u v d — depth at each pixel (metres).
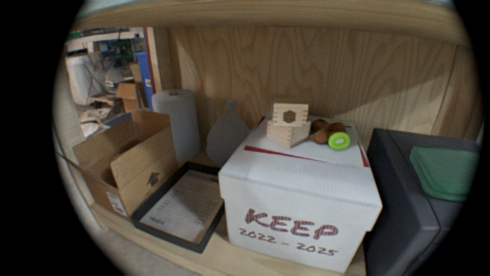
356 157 0.454
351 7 0.205
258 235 0.458
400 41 0.628
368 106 0.744
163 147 0.654
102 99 1.638
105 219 0.564
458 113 0.649
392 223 0.394
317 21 0.410
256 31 0.754
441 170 0.352
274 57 0.774
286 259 0.468
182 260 0.486
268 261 0.468
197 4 0.226
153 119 0.691
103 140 0.605
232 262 0.461
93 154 0.569
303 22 0.460
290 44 0.738
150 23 0.532
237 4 0.229
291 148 0.483
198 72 0.895
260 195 0.393
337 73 0.731
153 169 0.616
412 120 0.714
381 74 0.688
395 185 0.421
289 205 0.382
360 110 0.759
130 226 0.524
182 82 0.941
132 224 0.532
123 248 0.582
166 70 0.886
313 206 0.366
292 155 0.463
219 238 0.524
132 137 0.729
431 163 0.378
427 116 0.691
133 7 0.237
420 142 0.563
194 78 0.914
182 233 0.514
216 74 0.874
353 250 0.394
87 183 0.536
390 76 0.681
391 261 0.347
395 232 0.370
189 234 0.513
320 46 0.712
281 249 0.456
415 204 0.334
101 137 0.597
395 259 0.334
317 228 0.395
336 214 0.359
